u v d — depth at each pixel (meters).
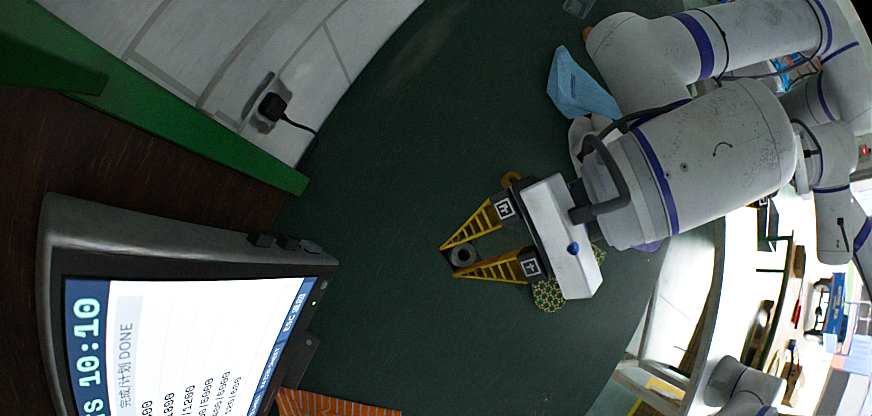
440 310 0.460
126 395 0.083
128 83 0.097
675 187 0.136
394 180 0.475
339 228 0.469
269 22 0.216
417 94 0.486
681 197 0.135
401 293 0.462
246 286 0.190
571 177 0.476
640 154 0.155
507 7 0.504
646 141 0.152
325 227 0.470
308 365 0.453
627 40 0.202
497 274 0.301
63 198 0.051
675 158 0.133
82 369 0.051
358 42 0.421
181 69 0.164
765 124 0.073
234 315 0.187
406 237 0.468
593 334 0.456
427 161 0.477
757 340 1.152
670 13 0.522
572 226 0.167
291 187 0.425
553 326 0.458
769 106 0.067
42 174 0.050
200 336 0.152
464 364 0.454
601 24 0.218
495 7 0.504
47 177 0.056
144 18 0.092
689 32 0.156
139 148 0.141
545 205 0.169
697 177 0.123
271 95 0.302
